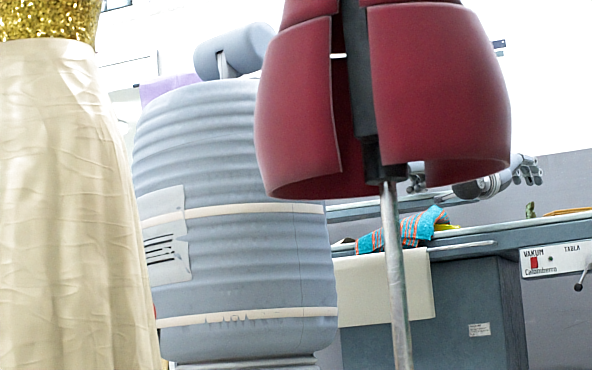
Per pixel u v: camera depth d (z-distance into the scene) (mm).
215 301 2121
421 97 1280
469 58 1309
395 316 1353
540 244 2693
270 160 1379
